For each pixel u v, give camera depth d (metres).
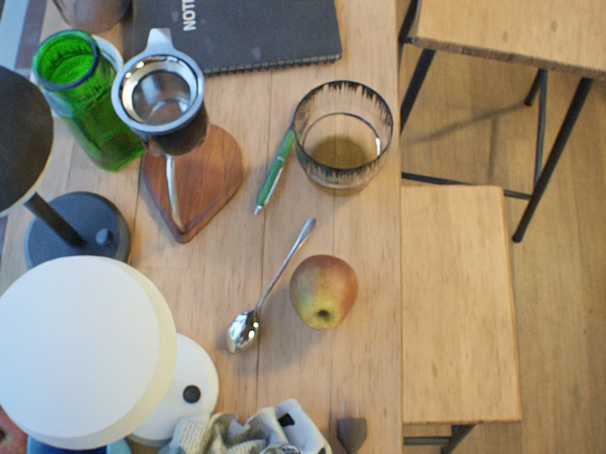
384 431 0.613
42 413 0.371
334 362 0.633
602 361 1.600
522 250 1.687
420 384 0.898
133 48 0.736
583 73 1.038
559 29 1.045
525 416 1.572
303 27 0.722
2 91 0.428
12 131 0.421
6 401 0.376
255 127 0.704
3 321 0.386
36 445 0.533
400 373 0.628
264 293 0.646
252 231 0.672
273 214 0.676
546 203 1.719
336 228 0.670
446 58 1.848
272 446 0.582
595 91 1.806
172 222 0.671
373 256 0.660
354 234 0.667
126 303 0.387
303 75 0.719
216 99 0.714
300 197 0.680
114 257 0.644
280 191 0.683
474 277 0.937
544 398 1.582
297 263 0.661
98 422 0.372
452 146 1.773
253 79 0.720
